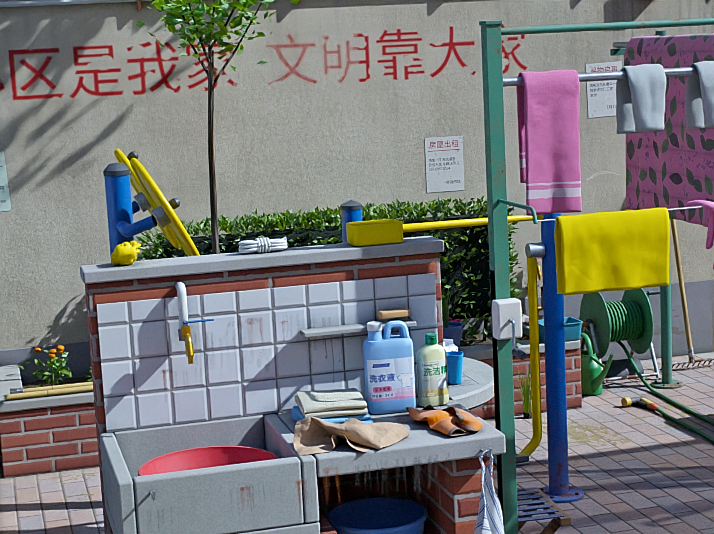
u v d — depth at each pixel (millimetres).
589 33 7658
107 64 7010
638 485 5795
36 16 6891
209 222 7249
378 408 3976
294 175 7333
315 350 4064
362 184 7436
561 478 5670
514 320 4026
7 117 6918
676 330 8030
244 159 7253
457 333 6797
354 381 4108
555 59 7627
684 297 7734
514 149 7633
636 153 6905
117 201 5649
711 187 6205
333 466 3613
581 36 7649
